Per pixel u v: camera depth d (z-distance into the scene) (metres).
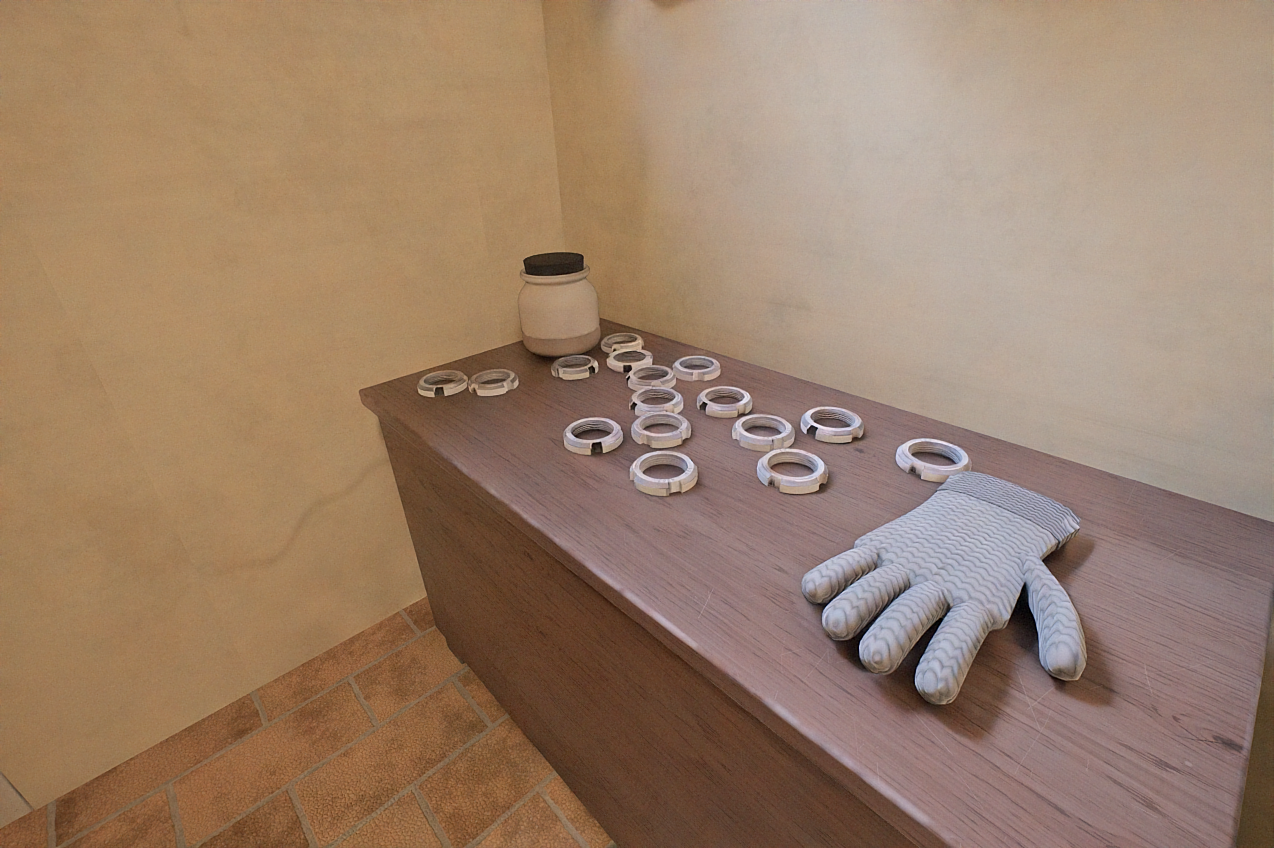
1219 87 0.403
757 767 0.369
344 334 0.811
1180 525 0.433
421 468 0.681
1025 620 0.360
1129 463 0.516
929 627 0.358
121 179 0.611
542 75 0.891
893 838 0.298
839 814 0.324
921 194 0.566
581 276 0.754
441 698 0.856
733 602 0.383
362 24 0.713
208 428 0.735
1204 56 0.403
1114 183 0.460
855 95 0.579
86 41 0.565
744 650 0.348
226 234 0.686
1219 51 0.397
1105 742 0.290
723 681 0.342
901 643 0.315
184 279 0.673
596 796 0.621
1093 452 0.533
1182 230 0.440
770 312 0.743
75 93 0.570
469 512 0.609
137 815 0.725
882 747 0.292
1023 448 0.539
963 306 0.572
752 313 0.765
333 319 0.795
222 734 0.819
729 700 0.366
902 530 0.403
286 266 0.738
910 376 0.636
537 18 0.858
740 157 0.699
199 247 0.673
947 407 0.618
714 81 0.689
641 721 0.473
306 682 0.891
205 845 0.691
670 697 0.423
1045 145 0.483
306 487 0.841
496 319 0.968
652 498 0.492
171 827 0.711
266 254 0.719
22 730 0.701
